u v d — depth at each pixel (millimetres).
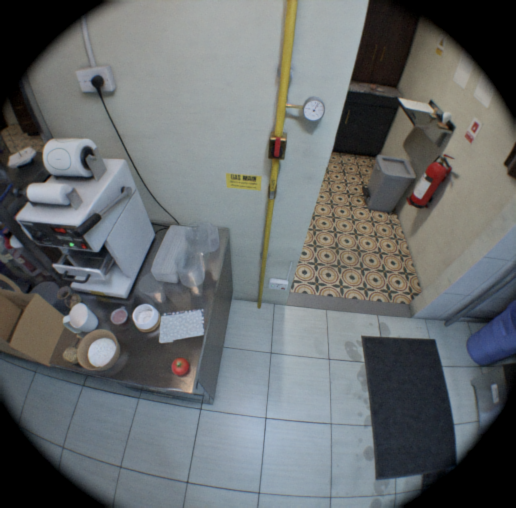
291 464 1321
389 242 2357
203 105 832
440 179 1795
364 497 1202
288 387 1582
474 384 1539
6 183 826
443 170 1751
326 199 2695
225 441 1385
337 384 1597
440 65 1850
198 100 819
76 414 1408
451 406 1494
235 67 728
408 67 2430
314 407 1512
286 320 1857
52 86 790
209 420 1450
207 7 603
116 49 698
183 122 887
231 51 693
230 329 1802
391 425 1438
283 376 1622
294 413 1489
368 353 1719
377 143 3035
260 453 1353
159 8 605
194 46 688
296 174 1012
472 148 1538
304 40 650
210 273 1139
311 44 656
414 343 1763
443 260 1798
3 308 881
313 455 1350
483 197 1435
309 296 1984
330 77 720
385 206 2544
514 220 1051
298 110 813
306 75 725
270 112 829
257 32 647
